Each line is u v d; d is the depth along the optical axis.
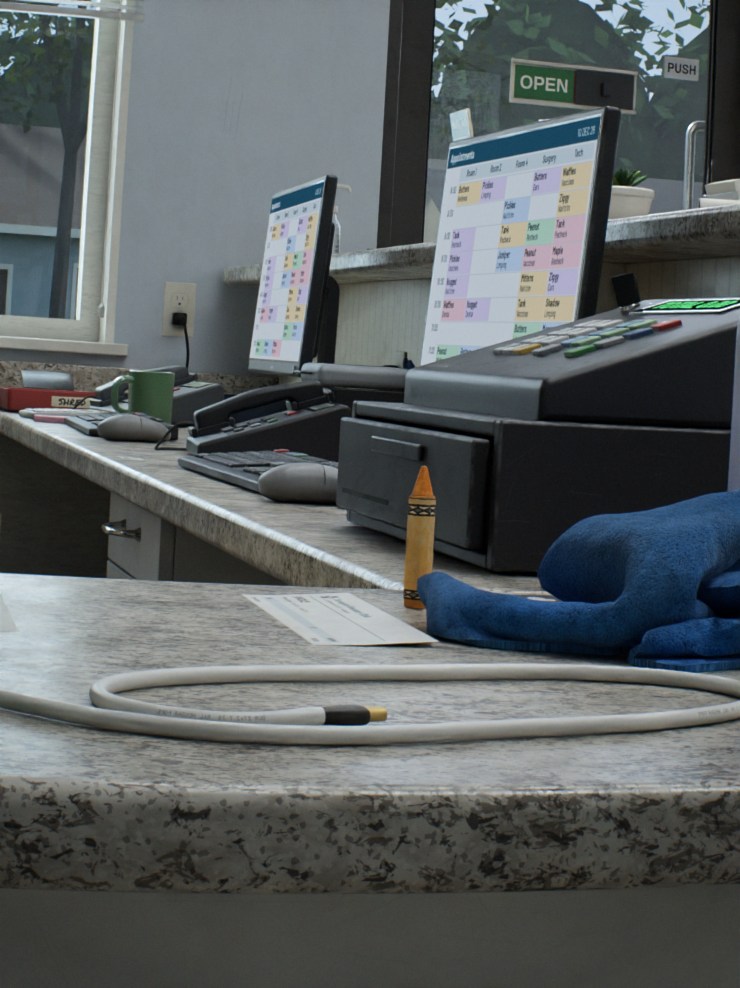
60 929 0.732
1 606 1.161
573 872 0.745
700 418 1.584
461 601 1.138
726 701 0.968
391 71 4.993
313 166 4.912
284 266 3.650
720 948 0.795
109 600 1.228
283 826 0.720
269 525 1.851
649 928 0.787
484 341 2.550
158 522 2.727
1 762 0.727
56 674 0.937
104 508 4.223
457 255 2.688
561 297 2.341
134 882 0.707
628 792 0.754
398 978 0.762
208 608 1.224
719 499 1.151
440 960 0.767
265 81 4.888
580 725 0.857
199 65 4.851
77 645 1.034
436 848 0.733
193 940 0.744
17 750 0.752
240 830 0.716
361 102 4.943
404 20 5.098
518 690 0.977
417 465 1.658
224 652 1.047
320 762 0.773
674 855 0.755
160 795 0.711
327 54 4.925
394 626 1.169
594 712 0.922
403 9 5.098
